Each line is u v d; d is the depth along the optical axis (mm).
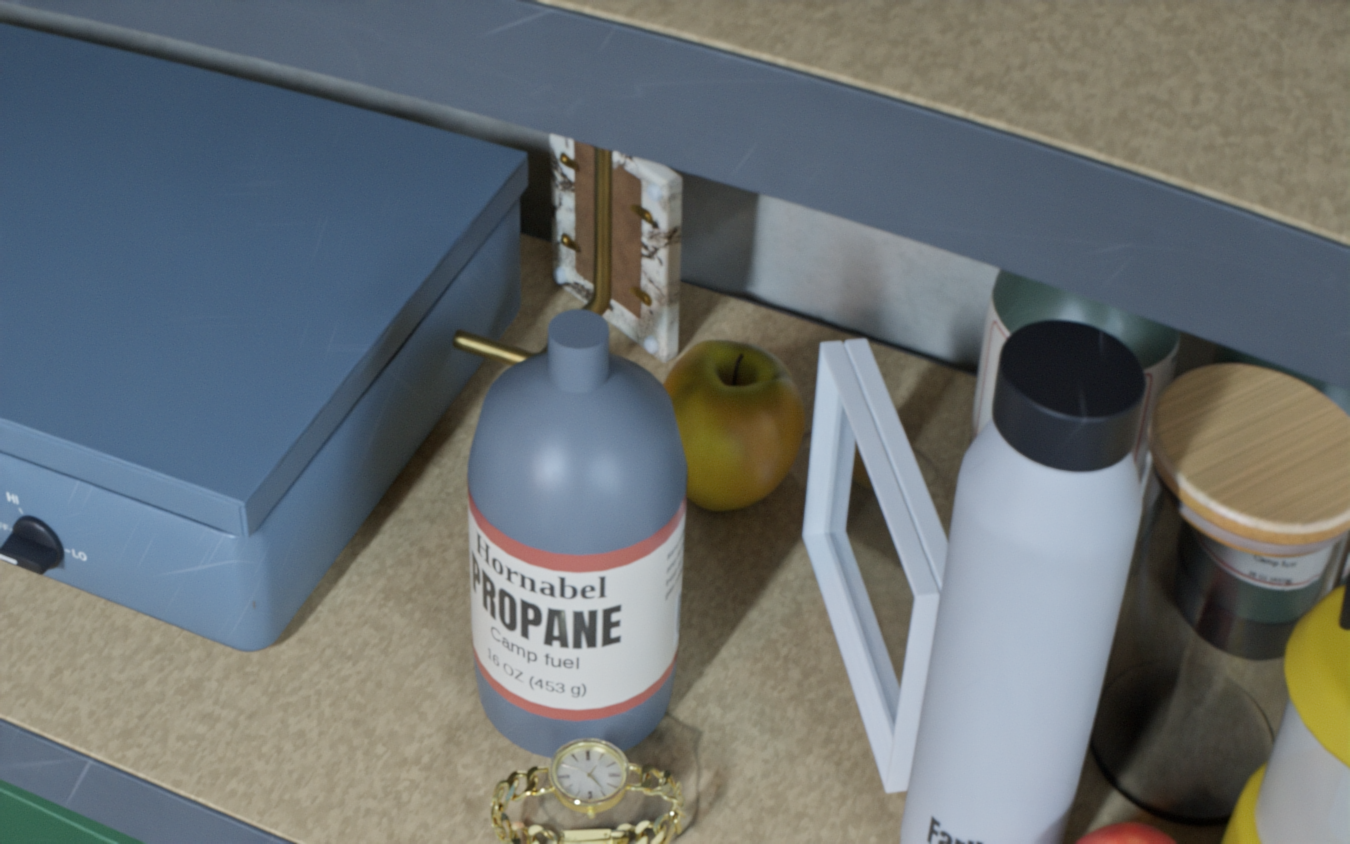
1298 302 564
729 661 1058
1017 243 604
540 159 1282
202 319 1083
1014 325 996
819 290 1240
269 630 1063
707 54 617
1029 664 839
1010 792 891
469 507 966
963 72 602
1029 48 610
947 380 1183
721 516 1123
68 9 732
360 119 1190
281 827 1011
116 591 1089
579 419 910
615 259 1193
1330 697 793
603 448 909
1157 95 593
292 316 1079
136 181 1166
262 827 1012
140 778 1036
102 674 1079
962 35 615
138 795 1043
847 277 1223
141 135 1195
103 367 1064
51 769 1068
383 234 1119
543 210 1308
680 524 953
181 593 1062
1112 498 792
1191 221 567
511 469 920
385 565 1115
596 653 970
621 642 968
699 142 640
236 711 1058
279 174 1160
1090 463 776
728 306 1234
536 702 998
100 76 1240
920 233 620
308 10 681
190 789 1029
